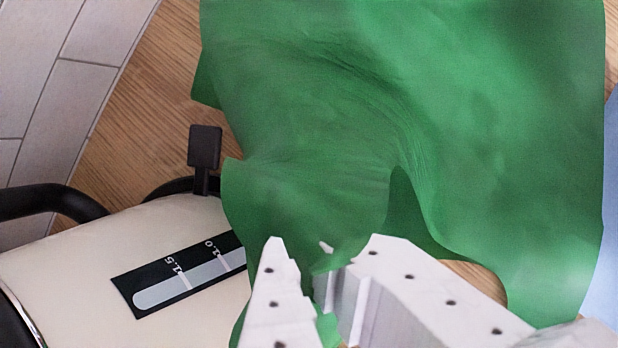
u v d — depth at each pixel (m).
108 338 0.186
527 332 0.073
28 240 0.431
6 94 0.306
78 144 0.415
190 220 0.283
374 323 0.090
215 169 0.323
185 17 0.373
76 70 0.356
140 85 0.393
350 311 0.093
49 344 0.162
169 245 0.252
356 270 0.090
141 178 0.397
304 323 0.076
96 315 0.188
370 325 0.091
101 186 0.416
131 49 0.397
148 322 0.207
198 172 0.327
